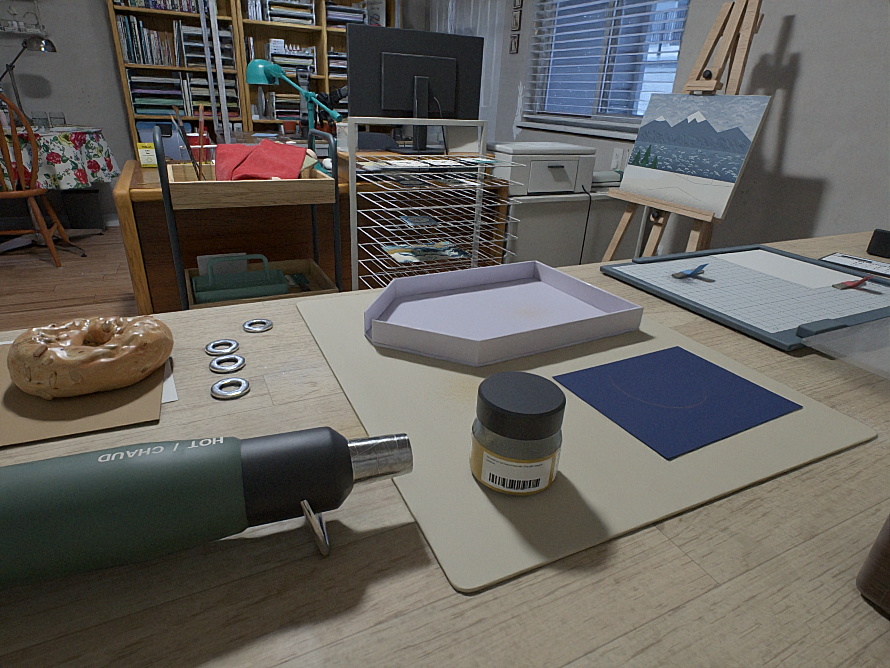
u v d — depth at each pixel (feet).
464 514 0.814
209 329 1.400
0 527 0.578
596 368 1.277
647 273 1.946
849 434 1.067
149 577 0.693
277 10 12.343
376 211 6.577
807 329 1.436
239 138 10.754
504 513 0.820
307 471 0.701
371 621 0.650
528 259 7.777
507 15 11.374
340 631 0.636
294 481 0.693
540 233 7.686
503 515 0.816
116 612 0.645
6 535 0.579
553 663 0.612
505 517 0.812
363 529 0.785
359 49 5.946
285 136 11.698
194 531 0.652
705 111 6.247
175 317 1.462
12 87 11.547
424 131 6.547
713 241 7.728
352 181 5.976
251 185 4.534
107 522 0.609
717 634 0.655
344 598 0.677
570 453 0.968
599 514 0.827
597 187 8.534
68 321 1.185
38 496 0.599
